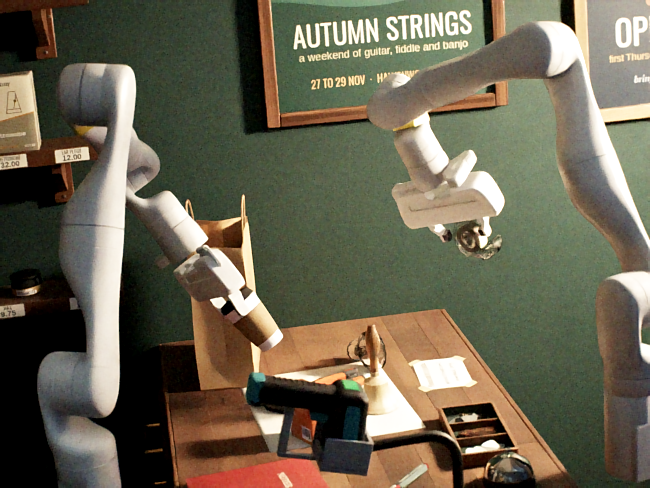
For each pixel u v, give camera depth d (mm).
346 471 1897
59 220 2875
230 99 2862
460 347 2806
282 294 2989
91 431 2001
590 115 2159
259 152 2900
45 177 2847
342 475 2277
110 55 2802
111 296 1965
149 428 2792
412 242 3001
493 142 2970
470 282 3045
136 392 2997
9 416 2969
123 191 1993
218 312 2661
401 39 2872
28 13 2756
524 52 2152
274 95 2851
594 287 3093
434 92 2298
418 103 2328
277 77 2855
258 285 2975
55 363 1953
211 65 2838
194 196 2904
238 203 2922
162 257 2366
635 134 3013
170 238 2298
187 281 2405
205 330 2660
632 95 2978
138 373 2987
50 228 2876
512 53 2168
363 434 1899
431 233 3003
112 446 1993
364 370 2725
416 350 2810
